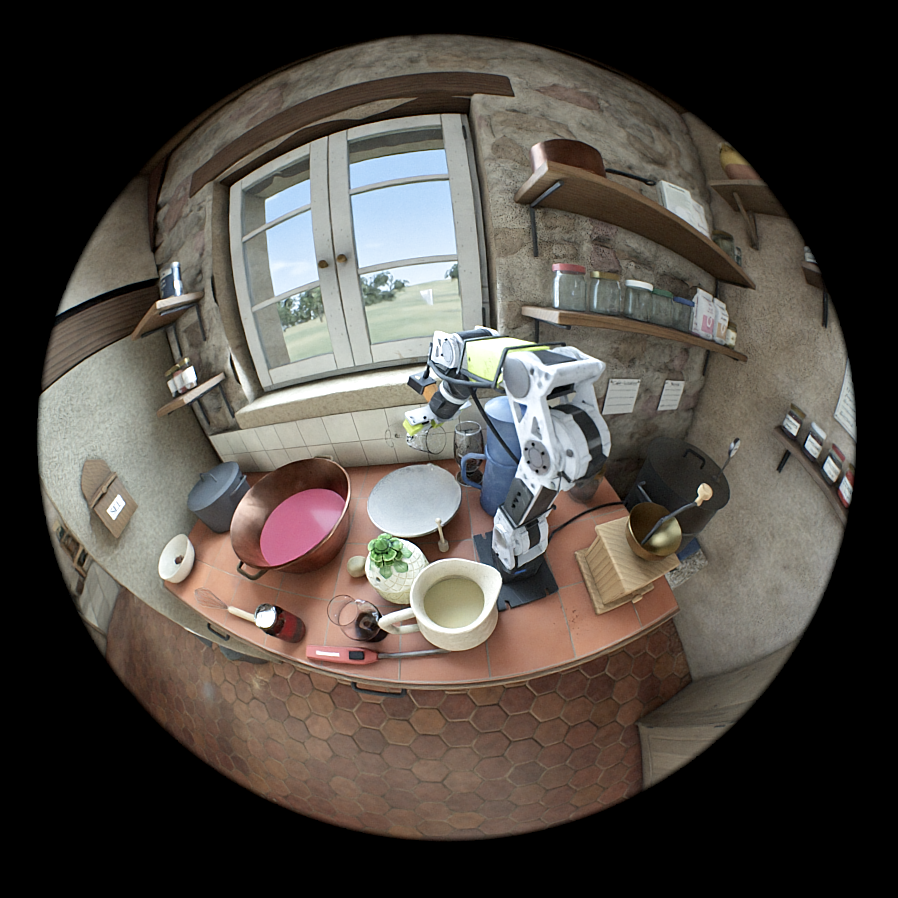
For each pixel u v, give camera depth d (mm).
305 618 316
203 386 432
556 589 345
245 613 274
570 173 172
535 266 438
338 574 413
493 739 371
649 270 409
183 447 514
